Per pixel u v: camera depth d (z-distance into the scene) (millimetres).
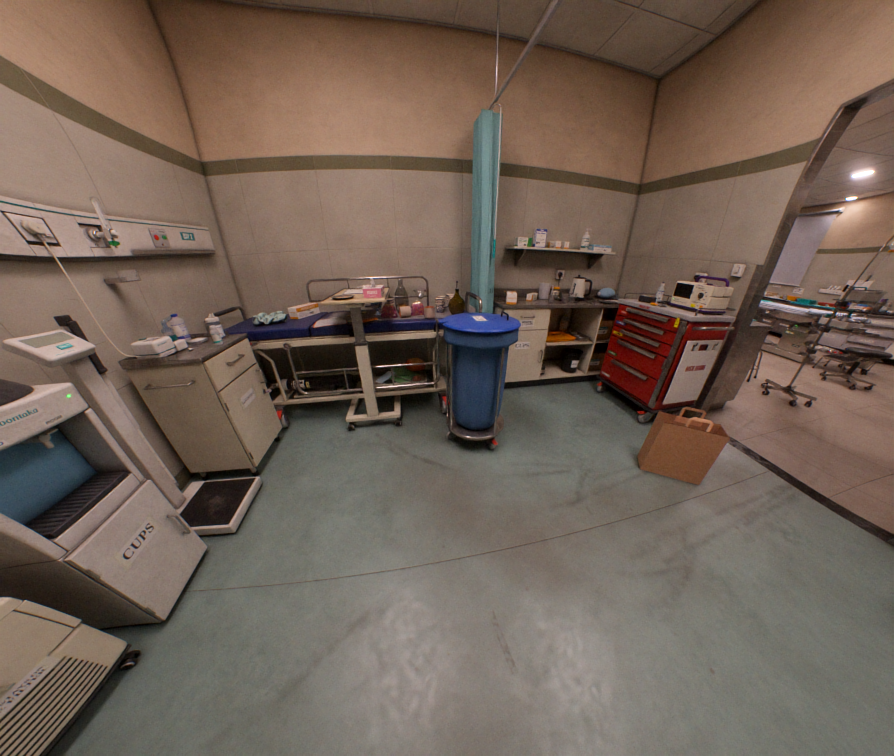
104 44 994
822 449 1597
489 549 1122
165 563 828
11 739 482
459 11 1354
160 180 1269
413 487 1445
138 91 1118
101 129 961
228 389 1254
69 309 859
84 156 903
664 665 706
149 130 1183
